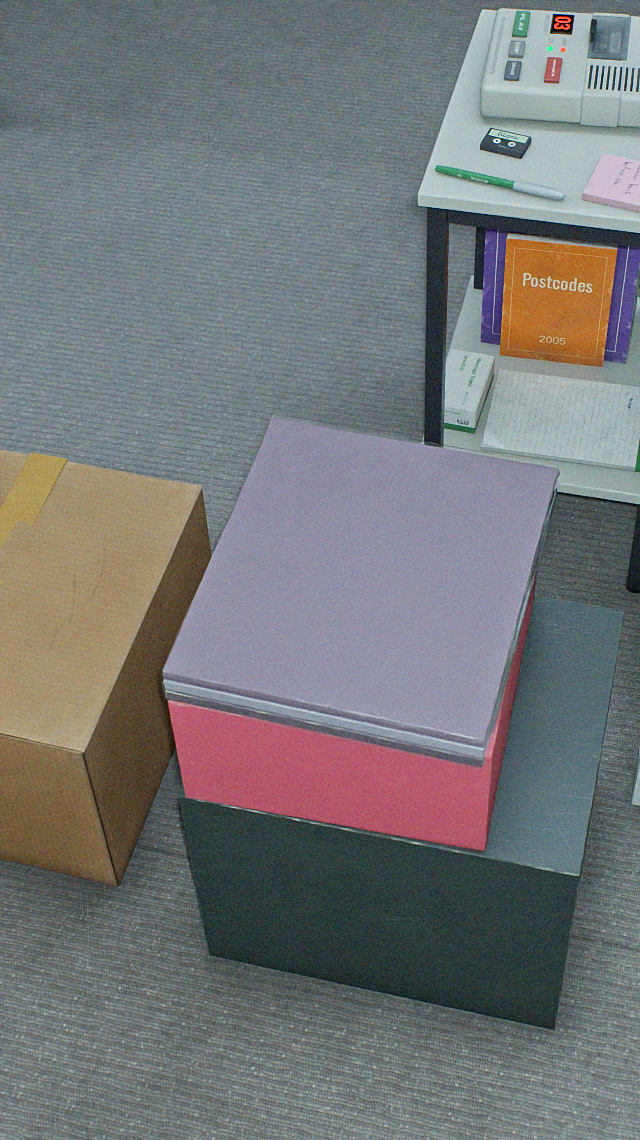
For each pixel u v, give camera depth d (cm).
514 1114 174.1
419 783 149.5
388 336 255.1
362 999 183.3
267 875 169.4
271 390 248.2
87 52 310.7
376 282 263.7
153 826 199.0
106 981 185.9
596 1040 179.1
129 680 182.7
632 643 214.3
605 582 221.2
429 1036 180.1
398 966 177.6
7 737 173.8
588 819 157.9
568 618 174.0
